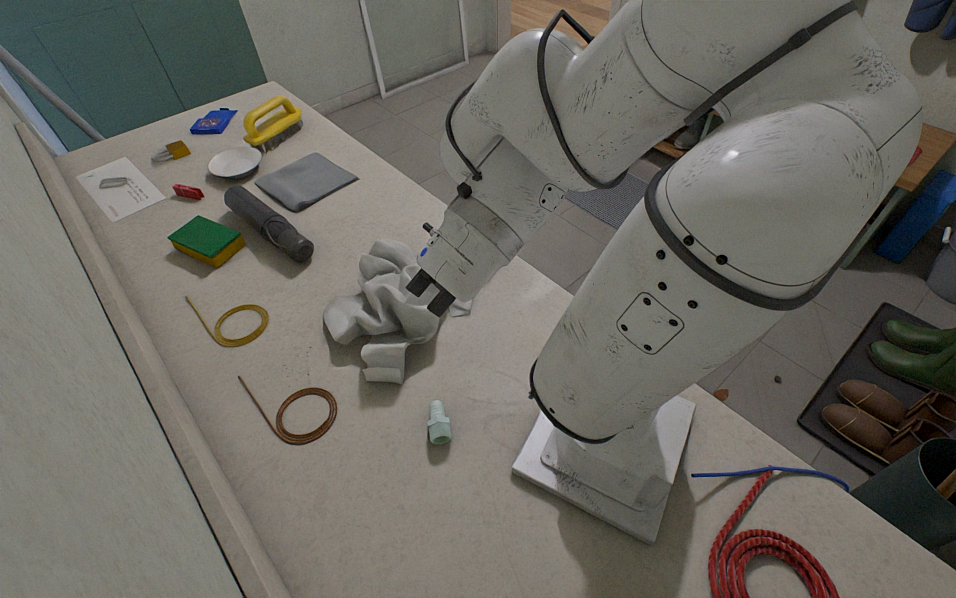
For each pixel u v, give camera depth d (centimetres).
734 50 23.3
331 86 293.5
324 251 87.4
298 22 261.1
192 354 73.0
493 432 63.6
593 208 233.5
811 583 50.7
